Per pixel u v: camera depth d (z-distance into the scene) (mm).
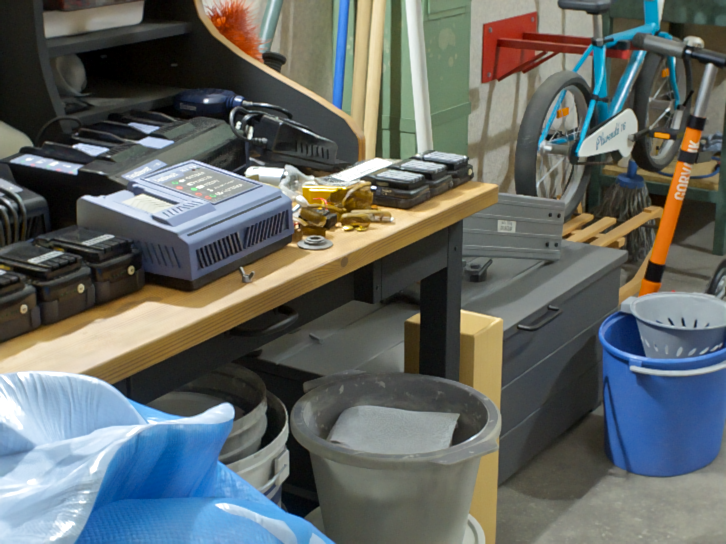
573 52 3466
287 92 2076
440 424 1916
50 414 993
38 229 1624
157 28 2079
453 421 1926
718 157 4386
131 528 800
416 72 2104
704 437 2690
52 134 1899
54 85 1892
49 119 1894
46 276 1381
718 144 4350
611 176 4217
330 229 1729
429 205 1840
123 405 1019
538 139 3089
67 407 1004
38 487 858
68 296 1400
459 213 1859
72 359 1303
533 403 2671
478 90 3555
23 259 1404
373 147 2824
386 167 1901
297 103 2071
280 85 2080
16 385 1003
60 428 990
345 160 2049
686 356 2727
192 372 1536
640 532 2474
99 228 1526
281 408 1851
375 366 2298
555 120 3997
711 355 2602
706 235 4292
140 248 1503
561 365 2758
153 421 1100
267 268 1575
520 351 2573
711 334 2701
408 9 2093
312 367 2293
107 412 1016
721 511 2551
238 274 1553
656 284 3093
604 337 2749
